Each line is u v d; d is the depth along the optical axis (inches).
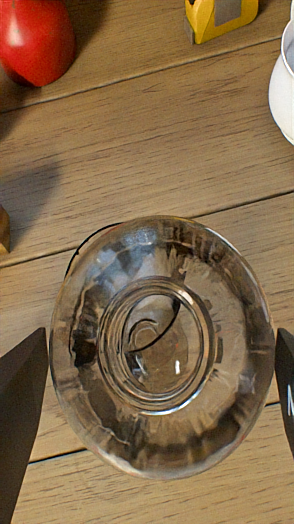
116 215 19.02
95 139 20.38
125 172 19.65
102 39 22.21
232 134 19.63
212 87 20.55
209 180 19.04
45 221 19.32
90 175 19.80
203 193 18.88
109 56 21.82
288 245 17.71
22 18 19.52
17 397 4.11
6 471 3.98
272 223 18.09
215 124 19.90
